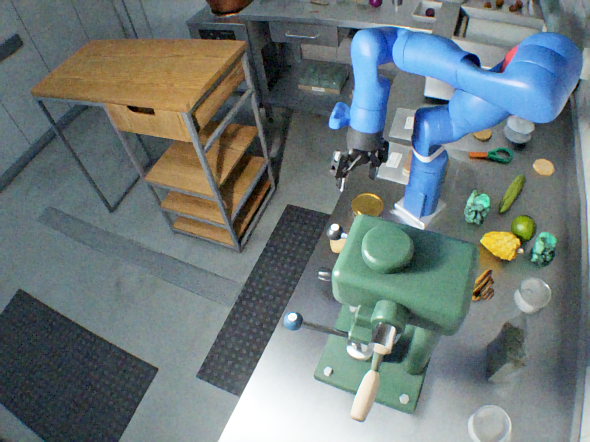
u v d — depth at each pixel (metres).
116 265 2.202
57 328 1.969
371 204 1.084
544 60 0.412
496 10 1.304
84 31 3.162
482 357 0.814
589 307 0.750
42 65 2.891
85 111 3.385
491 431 0.681
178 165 1.952
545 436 0.681
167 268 2.141
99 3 3.202
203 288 2.031
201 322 1.909
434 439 0.724
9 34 2.535
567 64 0.406
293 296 0.984
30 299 2.115
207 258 2.152
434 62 0.552
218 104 1.643
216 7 2.474
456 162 1.198
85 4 3.072
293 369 0.866
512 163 1.165
